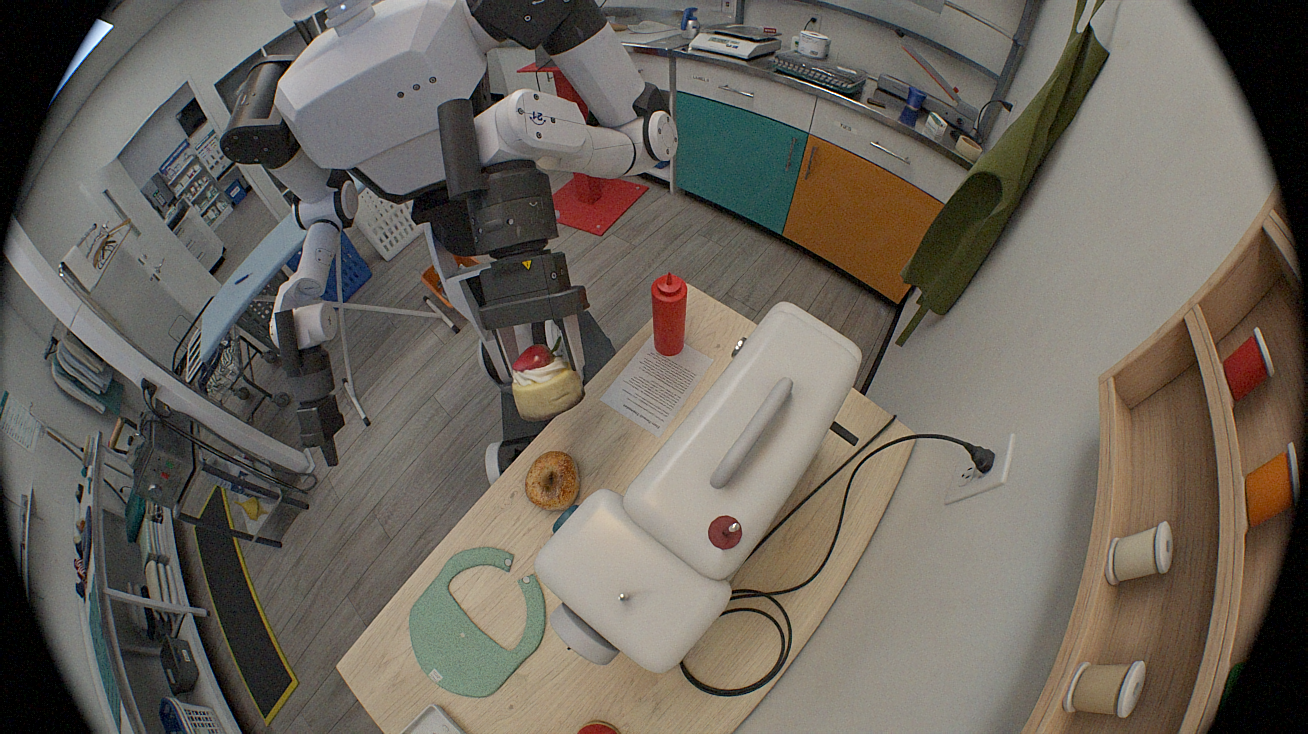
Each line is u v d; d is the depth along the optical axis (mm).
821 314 1634
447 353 1619
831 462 581
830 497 554
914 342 1004
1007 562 203
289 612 1011
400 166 378
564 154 337
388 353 1642
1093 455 155
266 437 1121
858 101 990
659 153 473
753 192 1666
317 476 1340
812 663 395
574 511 326
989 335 481
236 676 741
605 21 325
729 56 1195
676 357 685
